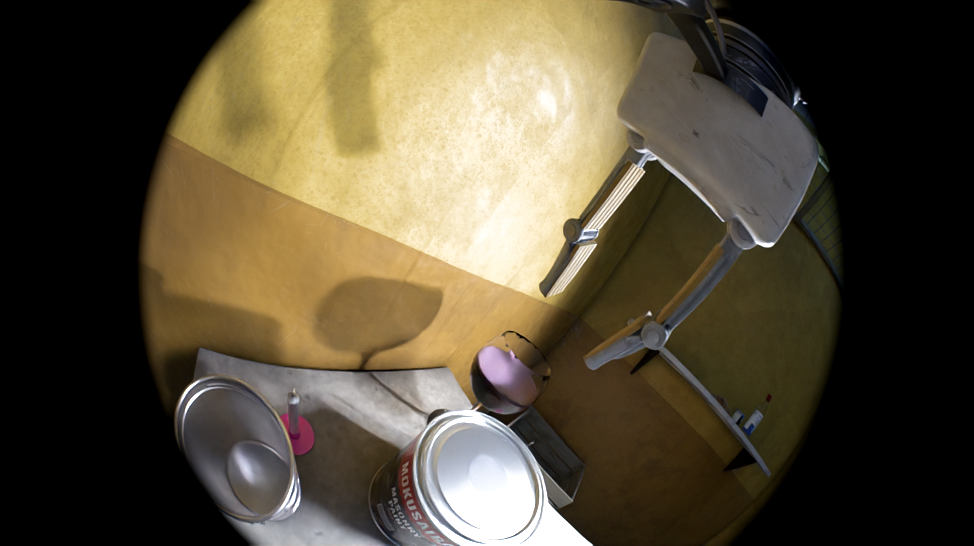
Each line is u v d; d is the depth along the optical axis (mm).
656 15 153
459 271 321
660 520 374
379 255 222
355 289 223
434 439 144
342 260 194
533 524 97
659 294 884
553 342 1080
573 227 133
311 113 98
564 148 298
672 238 889
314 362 229
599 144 346
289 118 86
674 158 60
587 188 409
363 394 262
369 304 248
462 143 204
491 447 169
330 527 64
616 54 215
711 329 656
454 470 125
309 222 149
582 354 1057
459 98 169
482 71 160
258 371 142
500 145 233
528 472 160
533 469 163
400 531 85
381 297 255
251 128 64
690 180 57
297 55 55
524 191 305
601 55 207
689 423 580
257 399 68
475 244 309
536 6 119
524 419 1065
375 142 151
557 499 566
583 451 868
